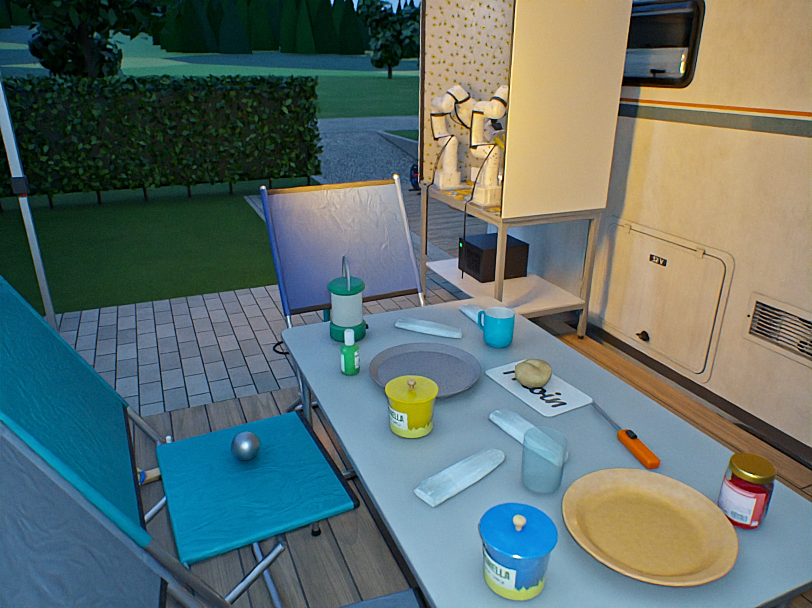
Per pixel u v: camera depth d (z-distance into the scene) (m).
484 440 1.214
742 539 0.965
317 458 1.580
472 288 3.375
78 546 0.893
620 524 0.985
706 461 1.153
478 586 0.876
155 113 6.090
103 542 0.955
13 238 5.099
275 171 6.705
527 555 0.809
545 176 2.813
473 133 3.035
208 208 6.162
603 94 2.782
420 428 1.209
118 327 3.413
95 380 1.507
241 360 3.045
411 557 0.927
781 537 0.969
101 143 5.992
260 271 4.330
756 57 2.352
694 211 2.724
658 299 2.985
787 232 2.339
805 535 0.974
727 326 2.651
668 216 2.865
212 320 3.511
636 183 3.021
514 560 0.817
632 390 1.401
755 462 0.977
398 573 1.784
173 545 1.882
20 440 0.900
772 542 0.959
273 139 6.623
